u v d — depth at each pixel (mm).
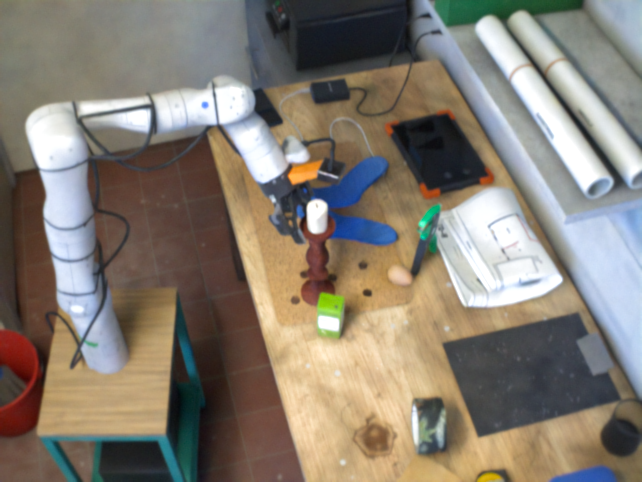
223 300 2712
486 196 1900
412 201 1966
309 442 1559
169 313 1950
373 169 2017
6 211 2860
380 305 1762
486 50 1432
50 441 1769
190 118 1393
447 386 1635
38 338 2615
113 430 1746
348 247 1868
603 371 1643
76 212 1409
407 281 1771
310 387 1638
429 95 2222
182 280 2768
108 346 1763
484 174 2002
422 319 1743
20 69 2776
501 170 2032
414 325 1733
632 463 1510
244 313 2677
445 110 2155
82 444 2367
